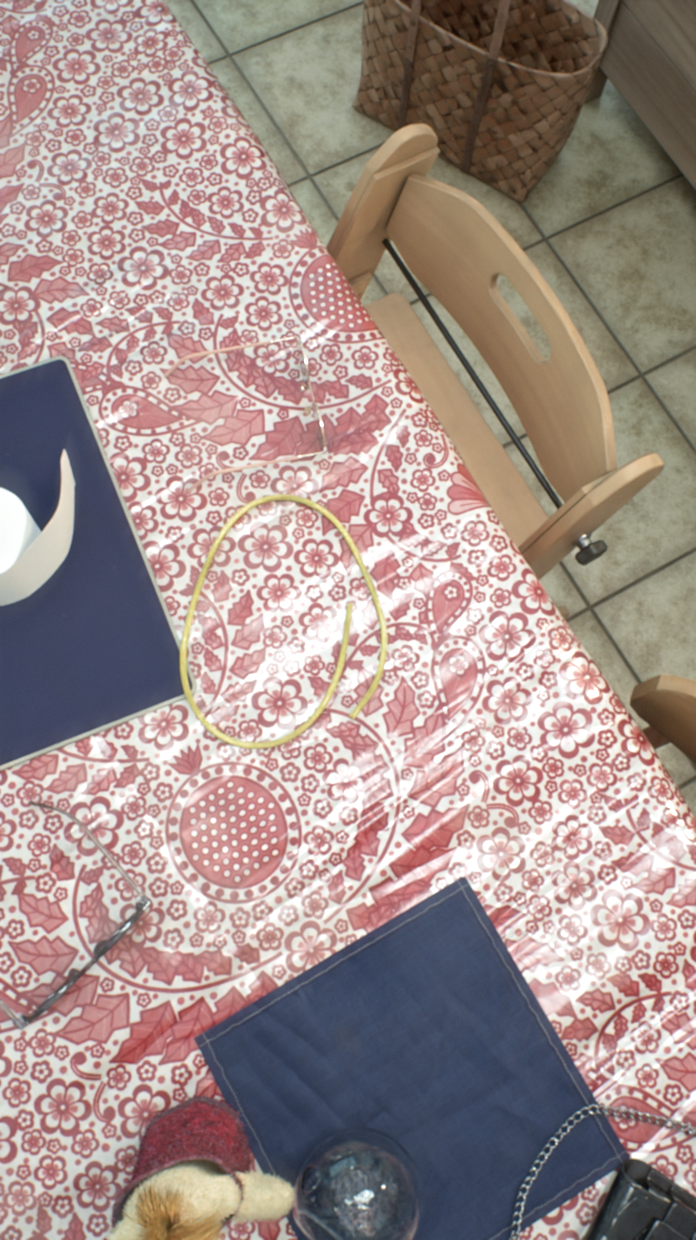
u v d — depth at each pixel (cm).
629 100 190.5
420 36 172.2
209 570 93.9
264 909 85.9
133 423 97.5
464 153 190.7
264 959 84.8
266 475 96.8
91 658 90.6
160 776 88.5
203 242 103.3
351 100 200.3
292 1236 79.3
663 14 171.1
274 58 202.2
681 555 177.8
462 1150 81.5
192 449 97.1
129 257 102.4
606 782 90.1
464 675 92.4
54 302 100.6
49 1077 81.5
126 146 106.0
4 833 86.5
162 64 108.6
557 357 102.0
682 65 173.3
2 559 85.0
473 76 173.2
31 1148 80.0
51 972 83.7
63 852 86.4
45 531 86.3
